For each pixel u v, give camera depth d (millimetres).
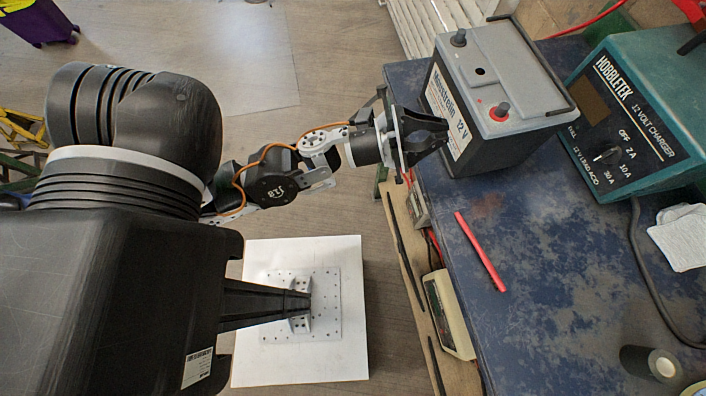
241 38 1939
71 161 167
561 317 467
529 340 454
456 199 549
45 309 114
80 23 1987
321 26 1991
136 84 198
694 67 431
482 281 489
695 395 411
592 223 532
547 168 577
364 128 413
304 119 1675
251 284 369
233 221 1425
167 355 162
